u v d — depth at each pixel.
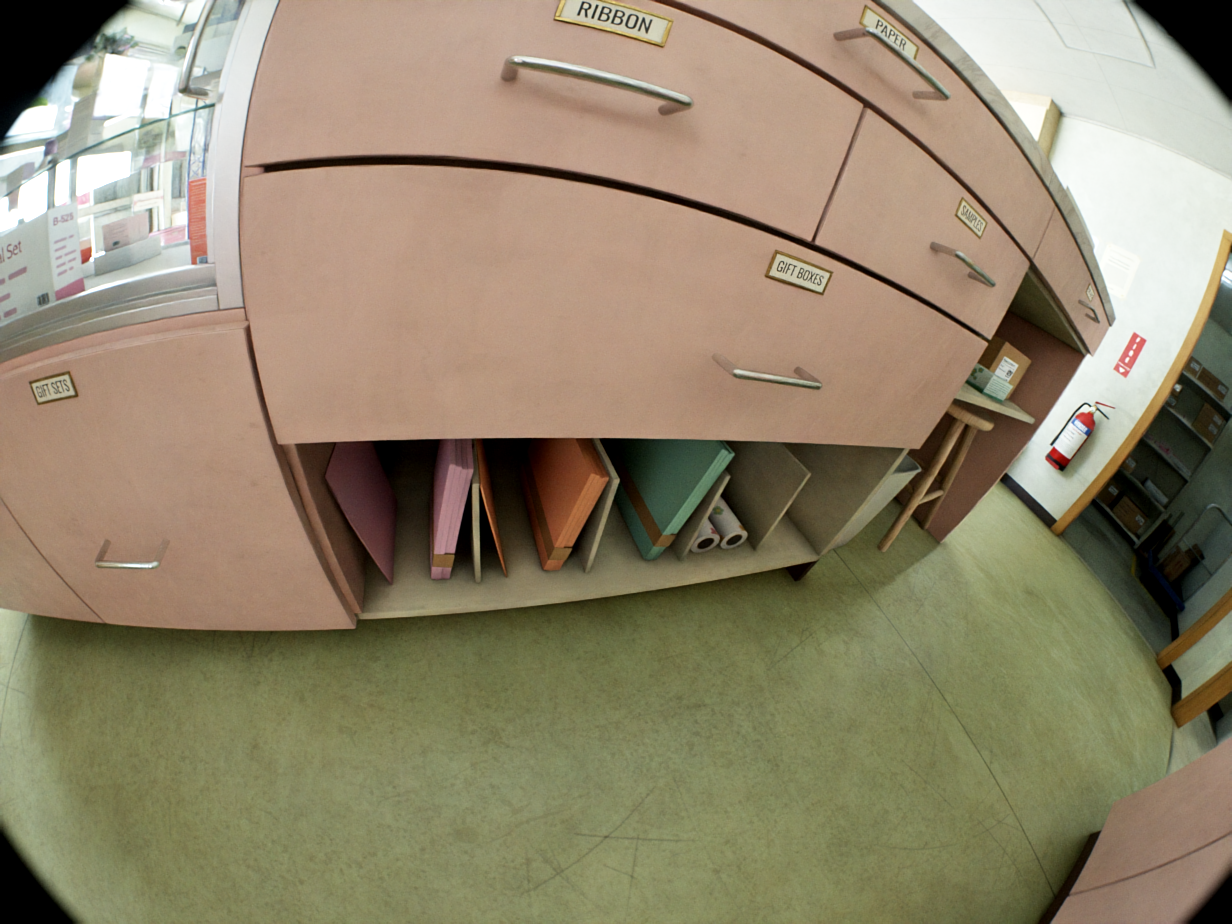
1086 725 0.582
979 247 0.311
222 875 0.164
